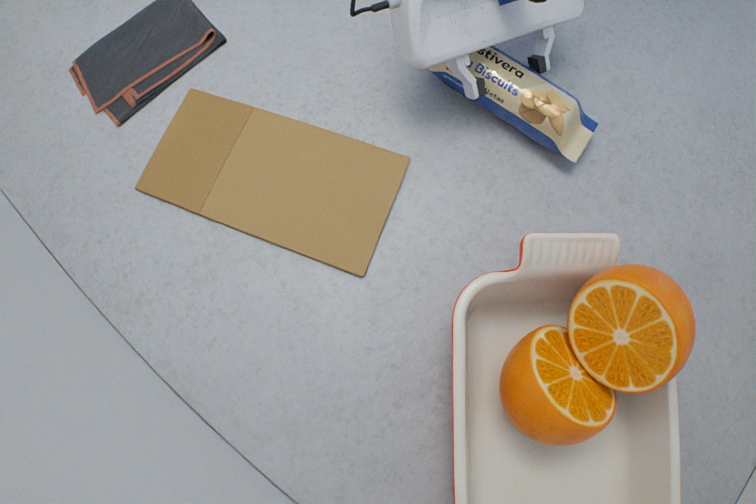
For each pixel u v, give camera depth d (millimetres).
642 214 464
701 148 486
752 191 474
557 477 389
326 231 449
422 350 427
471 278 444
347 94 495
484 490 386
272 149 471
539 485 387
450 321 434
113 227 454
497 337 422
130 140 480
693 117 497
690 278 446
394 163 468
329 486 394
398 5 377
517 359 351
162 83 493
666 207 466
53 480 178
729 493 387
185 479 282
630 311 315
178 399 404
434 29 383
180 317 431
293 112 489
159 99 494
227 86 498
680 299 299
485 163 475
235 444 402
